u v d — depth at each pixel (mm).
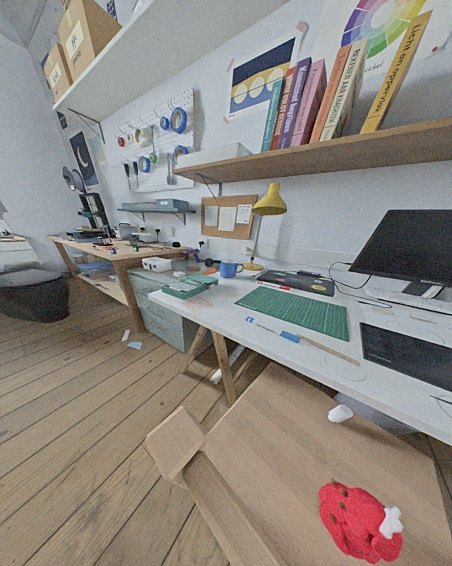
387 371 278
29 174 1570
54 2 975
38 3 1021
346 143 427
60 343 1062
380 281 711
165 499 490
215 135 813
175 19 575
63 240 1195
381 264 575
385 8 433
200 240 1164
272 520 261
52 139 1586
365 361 297
